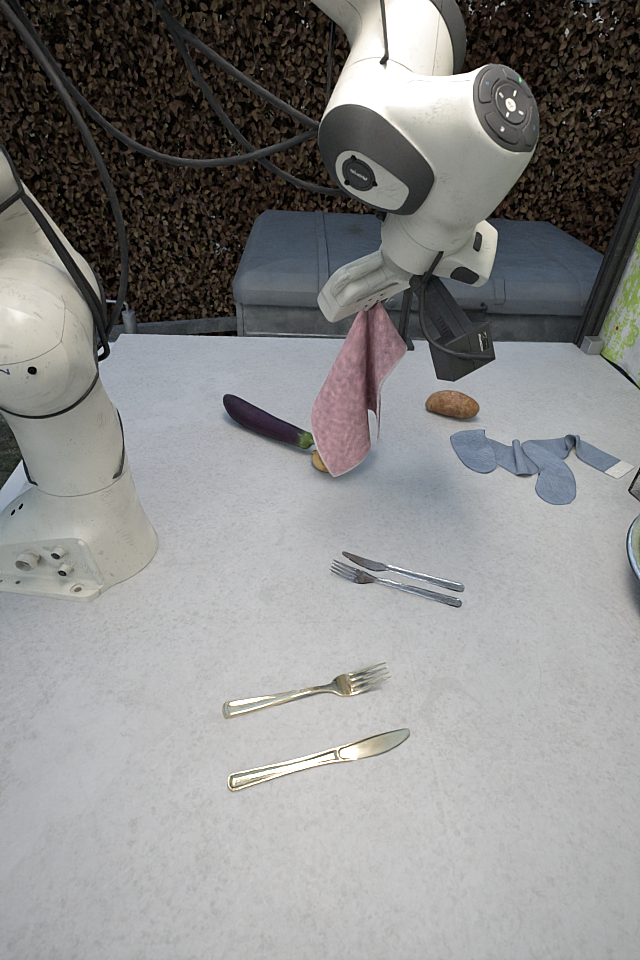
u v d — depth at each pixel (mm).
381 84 425
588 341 1347
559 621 670
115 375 1148
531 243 2023
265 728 543
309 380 1173
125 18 2252
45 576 675
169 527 774
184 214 2779
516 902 439
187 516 795
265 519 798
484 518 823
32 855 450
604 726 563
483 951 414
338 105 433
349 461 845
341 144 443
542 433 1036
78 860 448
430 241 520
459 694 583
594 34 2316
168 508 808
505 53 2367
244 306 1673
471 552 762
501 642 640
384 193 469
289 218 2189
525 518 828
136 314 3005
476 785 509
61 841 458
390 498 852
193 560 724
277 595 682
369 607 673
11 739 524
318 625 647
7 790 488
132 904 427
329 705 566
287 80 2396
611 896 446
